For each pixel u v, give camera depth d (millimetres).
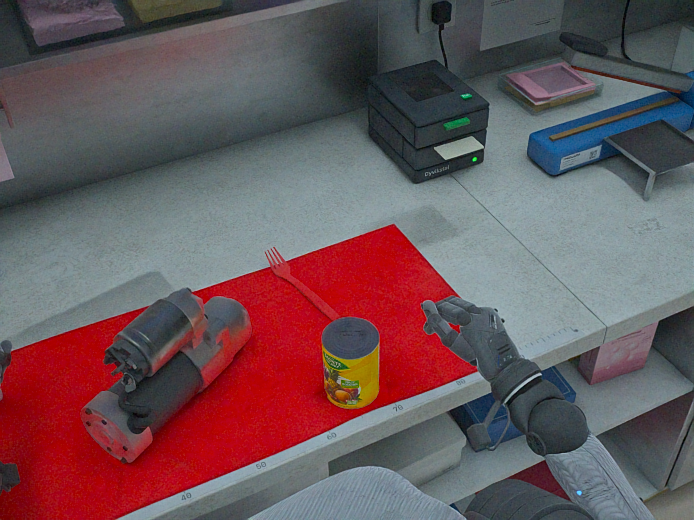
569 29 1841
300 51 1562
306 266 1340
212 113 1555
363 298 1282
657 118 1548
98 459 1067
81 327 1247
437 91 1497
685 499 1999
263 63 1541
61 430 1103
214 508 1049
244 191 1500
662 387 1638
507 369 982
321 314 1257
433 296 1282
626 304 1261
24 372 1182
